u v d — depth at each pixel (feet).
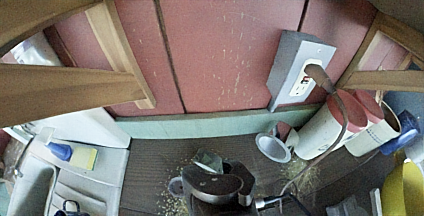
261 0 0.376
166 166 0.927
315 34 0.468
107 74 0.352
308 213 0.235
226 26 0.464
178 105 0.843
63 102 0.179
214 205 0.282
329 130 0.598
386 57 0.481
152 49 0.513
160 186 0.809
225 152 1.013
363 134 0.682
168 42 0.499
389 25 0.215
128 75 0.489
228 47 0.543
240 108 0.918
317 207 0.596
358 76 0.538
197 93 0.765
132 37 0.450
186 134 1.042
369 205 0.411
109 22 0.329
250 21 0.447
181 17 0.421
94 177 0.735
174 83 0.691
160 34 0.466
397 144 0.497
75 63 0.473
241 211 0.244
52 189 0.505
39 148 0.757
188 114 0.897
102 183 0.735
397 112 0.731
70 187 0.615
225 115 0.884
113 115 0.891
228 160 0.608
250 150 1.014
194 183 0.363
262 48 0.549
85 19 0.321
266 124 0.957
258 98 0.841
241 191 0.291
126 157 0.943
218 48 0.544
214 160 0.792
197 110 0.901
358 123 0.431
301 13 0.398
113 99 0.386
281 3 0.377
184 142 1.082
